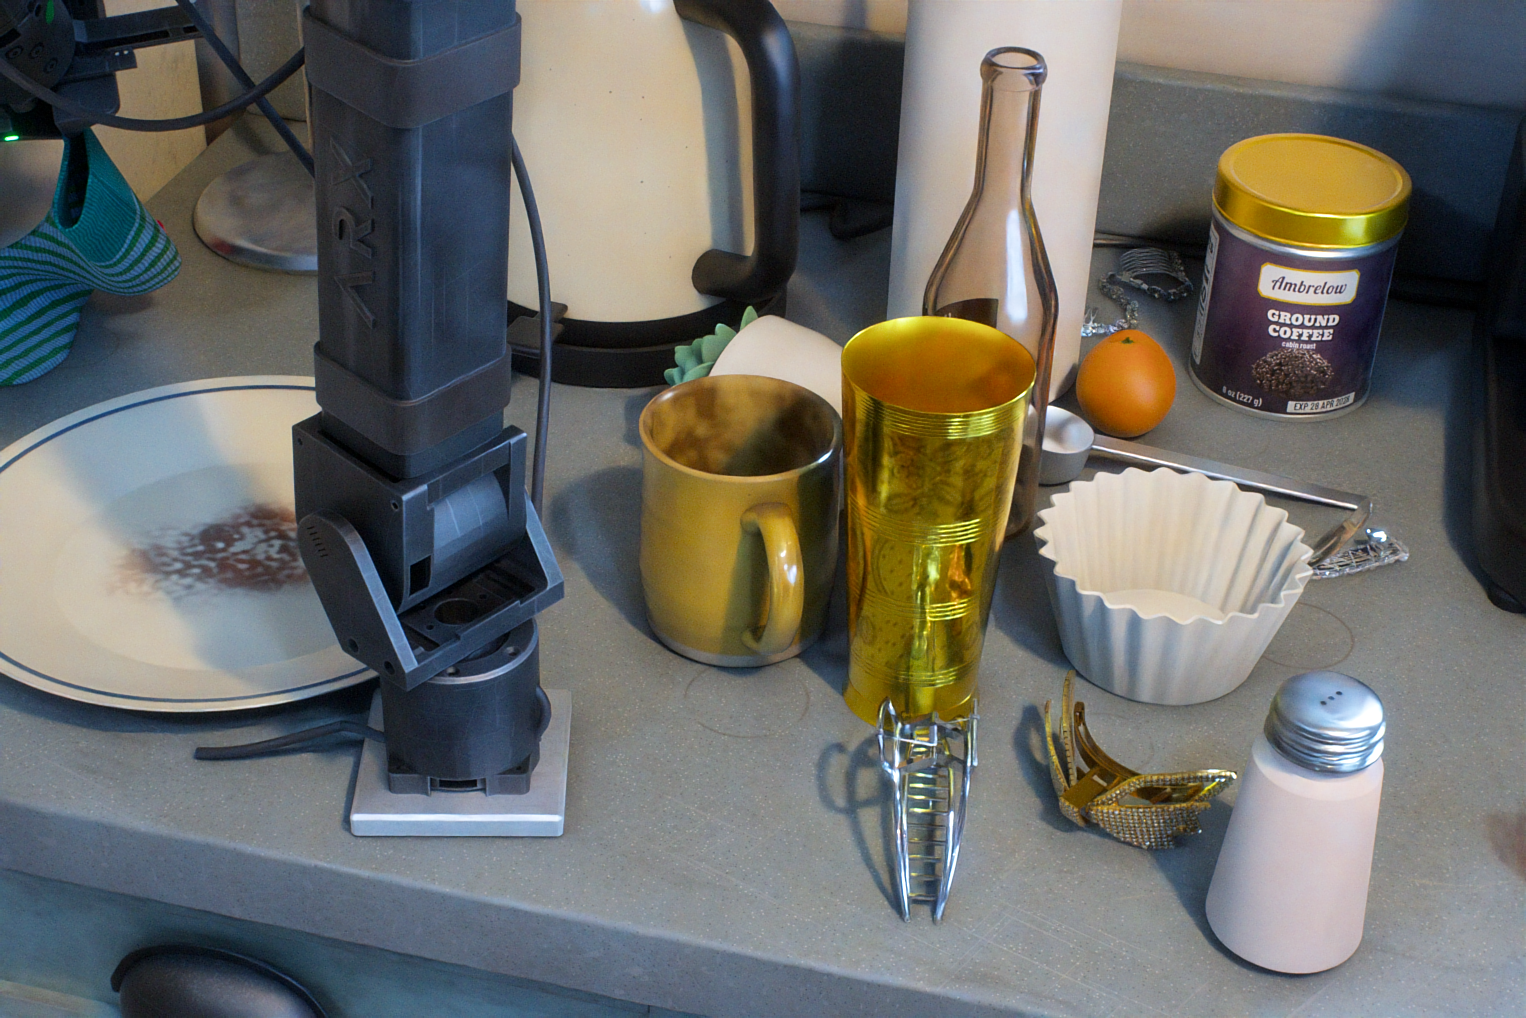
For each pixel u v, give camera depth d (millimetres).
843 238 1296
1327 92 1239
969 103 1050
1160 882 861
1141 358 1096
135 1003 953
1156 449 1085
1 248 1202
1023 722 938
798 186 1076
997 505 872
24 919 984
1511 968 829
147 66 1323
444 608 864
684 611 946
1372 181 1111
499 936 852
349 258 759
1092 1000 809
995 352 890
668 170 1108
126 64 996
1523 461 1040
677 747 918
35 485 1031
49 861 893
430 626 850
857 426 856
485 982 932
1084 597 920
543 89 1091
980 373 898
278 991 947
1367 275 1104
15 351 1155
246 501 1044
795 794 896
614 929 834
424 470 799
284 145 1376
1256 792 793
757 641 932
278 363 1160
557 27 1073
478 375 794
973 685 935
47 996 1004
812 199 1317
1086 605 923
